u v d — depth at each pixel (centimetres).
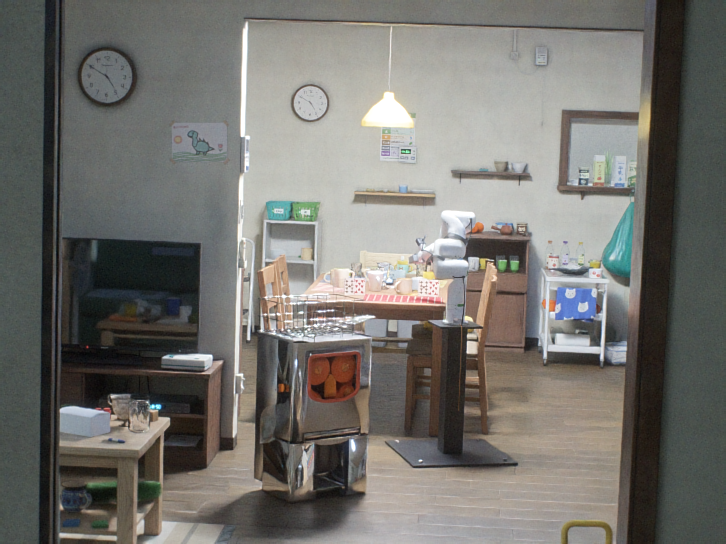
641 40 1046.7
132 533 503.3
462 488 640.8
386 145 1066.2
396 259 918.4
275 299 792.3
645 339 219.3
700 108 216.1
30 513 232.7
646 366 219.7
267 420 606.1
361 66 1061.6
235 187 687.0
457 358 698.0
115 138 688.4
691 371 220.1
